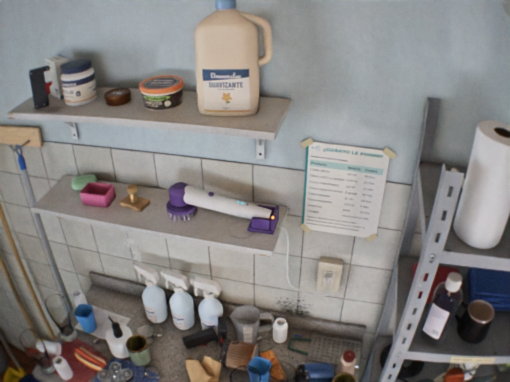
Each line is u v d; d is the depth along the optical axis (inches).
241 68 36.95
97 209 49.79
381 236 48.75
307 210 49.43
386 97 40.41
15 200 62.89
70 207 50.17
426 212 35.04
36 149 55.81
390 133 42.24
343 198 47.37
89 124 51.34
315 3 37.42
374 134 42.78
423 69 37.87
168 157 50.67
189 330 59.71
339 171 45.77
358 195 46.68
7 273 72.73
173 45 43.23
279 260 54.58
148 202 50.12
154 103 40.36
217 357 55.86
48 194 52.60
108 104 42.63
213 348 57.11
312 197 48.35
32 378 78.09
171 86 40.17
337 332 57.98
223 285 59.64
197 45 36.38
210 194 46.47
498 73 35.52
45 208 50.04
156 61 44.68
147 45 43.91
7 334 92.04
